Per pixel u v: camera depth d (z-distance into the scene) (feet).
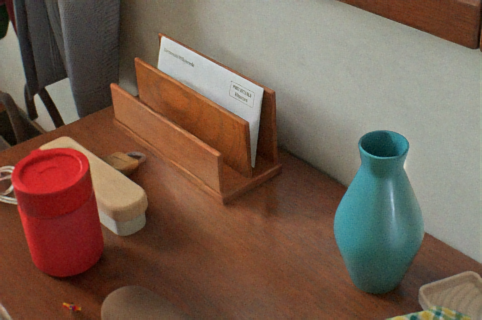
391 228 2.148
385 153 2.243
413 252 2.208
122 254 2.514
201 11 3.356
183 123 3.118
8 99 3.984
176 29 3.581
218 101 3.026
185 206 2.770
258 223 2.672
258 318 2.235
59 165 2.377
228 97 2.976
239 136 2.804
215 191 2.794
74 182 2.265
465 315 2.133
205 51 3.440
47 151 2.429
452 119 2.402
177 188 2.877
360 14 2.576
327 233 2.614
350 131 2.822
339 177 2.968
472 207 2.456
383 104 2.633
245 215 2.717
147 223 2.675
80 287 2.357
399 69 2.516
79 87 3.746
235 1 3.126
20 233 2.611
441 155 2.492
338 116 2.849
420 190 2.628
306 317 2.236
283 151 3.115
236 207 2.762
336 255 2.503
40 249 2.325
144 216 2.653
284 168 2.998
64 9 3.521
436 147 2.499
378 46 2.559
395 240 2.154
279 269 2.443
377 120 2.685
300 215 2.713
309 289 2.351
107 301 2.143
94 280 2.390
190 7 3.417
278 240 2.582
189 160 2.875
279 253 2.518
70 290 2.343
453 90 2.360
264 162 2.973
